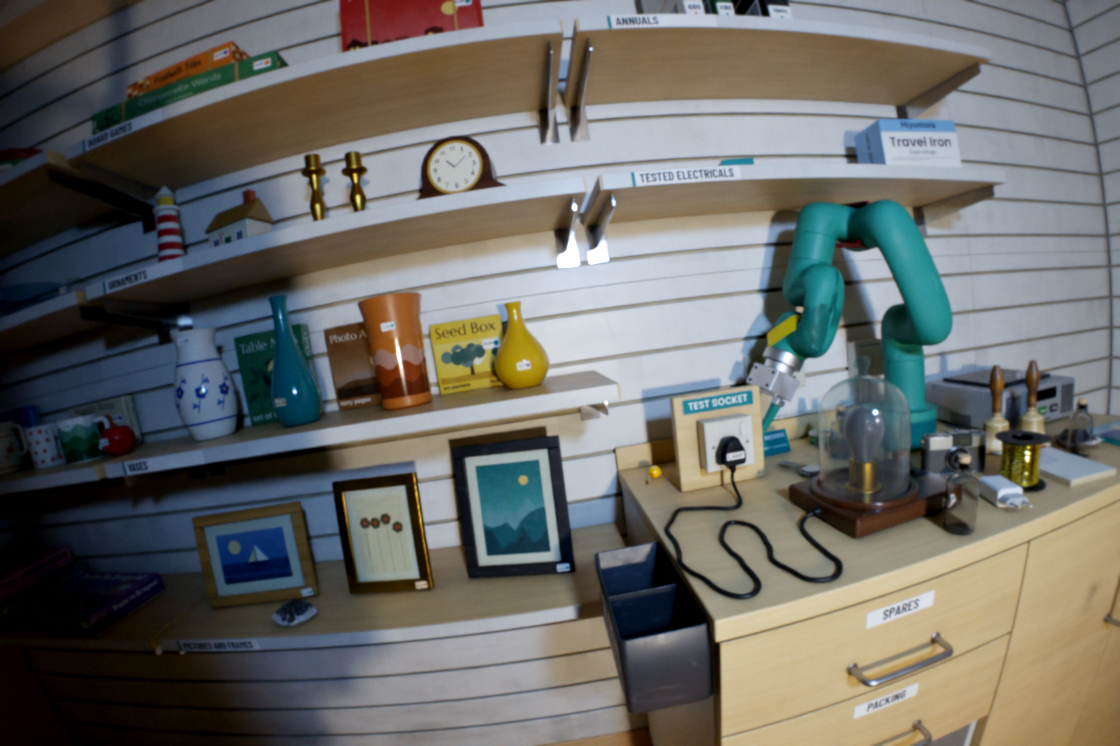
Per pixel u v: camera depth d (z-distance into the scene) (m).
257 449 0.642
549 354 0.934
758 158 0.911
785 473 0.793
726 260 0.929
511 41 0.606
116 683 0.984
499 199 0.652
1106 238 0.995
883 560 0.466
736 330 0.954
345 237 0.679
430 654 1.022
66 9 0.686
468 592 0.777
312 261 0.782
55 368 0.845
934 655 0.433
